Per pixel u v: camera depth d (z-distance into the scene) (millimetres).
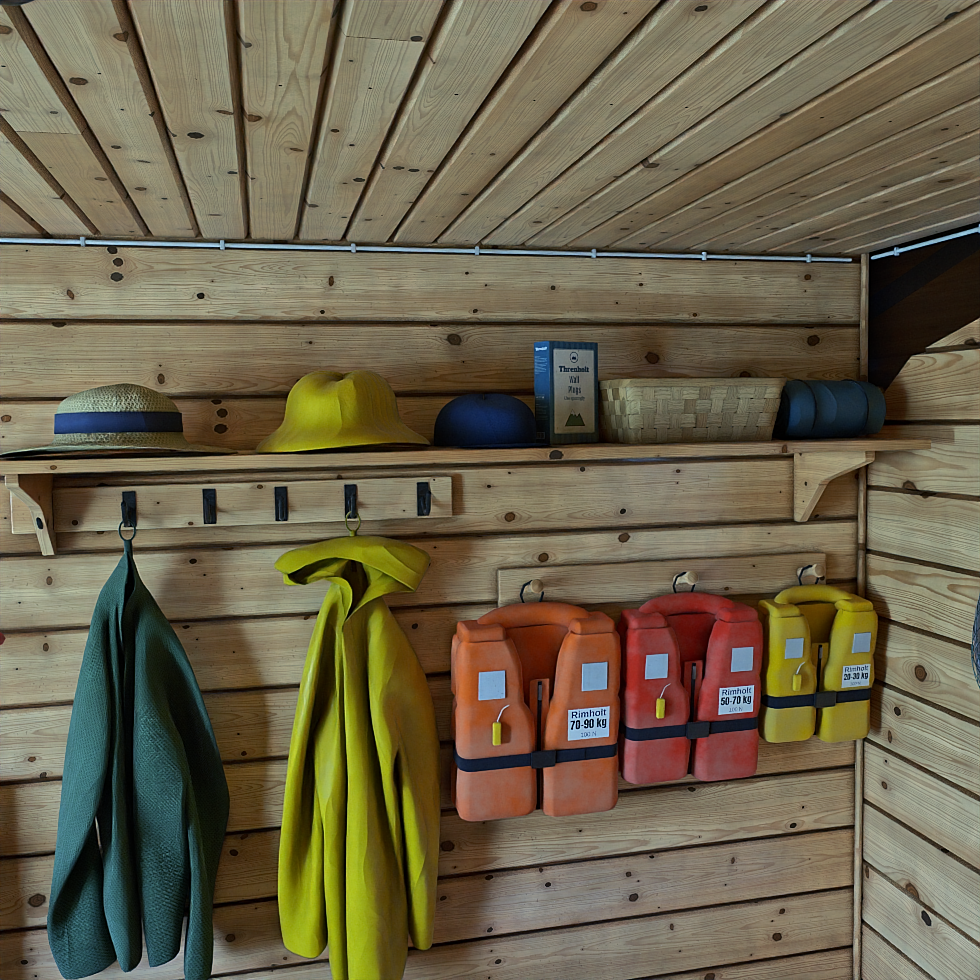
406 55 904
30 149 1227
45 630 1774
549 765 1875
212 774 1797
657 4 823
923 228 1809
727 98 1042
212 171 1306
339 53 904
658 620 1909
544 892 2011
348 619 1754
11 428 1722
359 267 1841
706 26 849
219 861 1856
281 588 1848
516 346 1920
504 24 837
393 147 1207
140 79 959
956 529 1836
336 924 1816
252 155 1232
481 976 1992
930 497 1905
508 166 1329
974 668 1802
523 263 1912
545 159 1275
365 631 1790
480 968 1990
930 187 1471
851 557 2122
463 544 1923
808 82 996
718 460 2041
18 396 1727
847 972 2191
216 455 1522
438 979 1971
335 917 1812
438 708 1934
